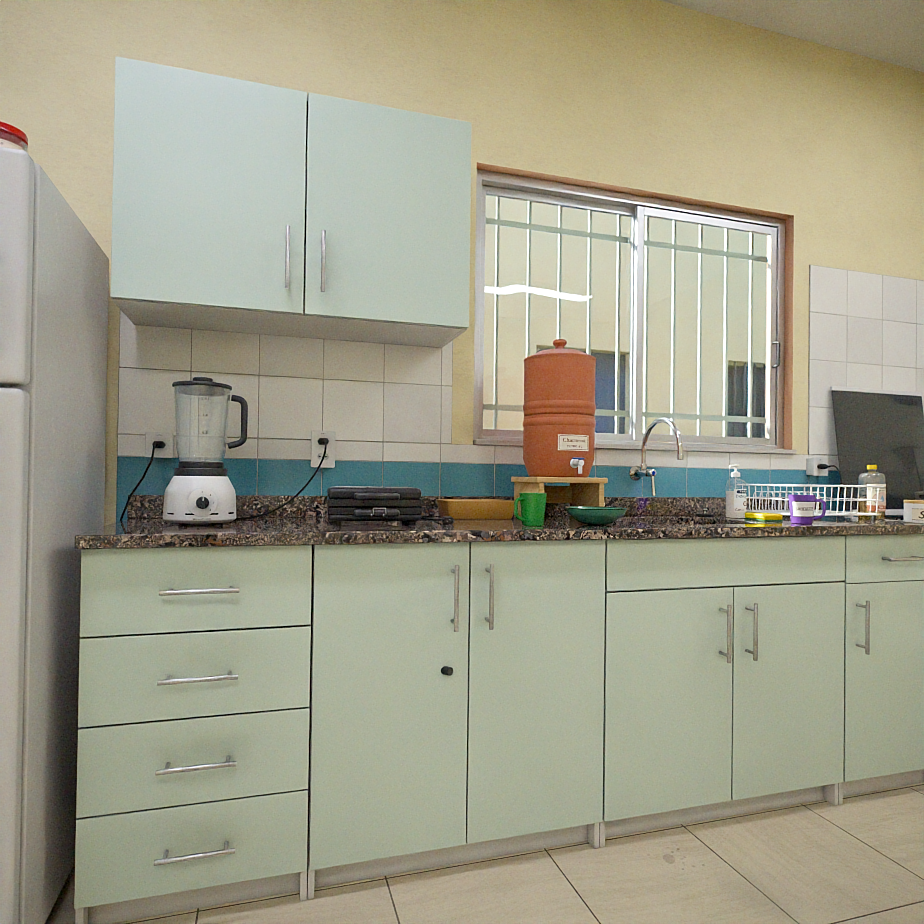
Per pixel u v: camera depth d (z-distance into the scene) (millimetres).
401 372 2139
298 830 1515
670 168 2467
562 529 1696
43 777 1361
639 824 1857
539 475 2042
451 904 1531
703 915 1504
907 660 2089
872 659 2045
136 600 1416
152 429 1913
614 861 1712
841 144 2720
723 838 1829
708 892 1588
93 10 1882
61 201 1414
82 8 1873
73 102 1864
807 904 1548
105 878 1394
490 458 2231
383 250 1809
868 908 1536
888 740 2063
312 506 2029
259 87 1713
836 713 2000
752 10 2501
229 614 1473
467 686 1643
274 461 2016
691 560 1846
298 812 1516
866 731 2036
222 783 1466
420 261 1841
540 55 2307
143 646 1420
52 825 1424
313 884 1544
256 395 2002
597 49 2376
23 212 1213
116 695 1403
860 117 2752
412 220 1835
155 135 1636
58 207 1394
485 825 1654
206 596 1459
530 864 1693
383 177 1811
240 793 1478
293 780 1513
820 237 2682
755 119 2588
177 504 1612
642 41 2434
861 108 2754
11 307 1203
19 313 1209
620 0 2407
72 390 1516
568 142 2338
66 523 1488
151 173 1633
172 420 1930
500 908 1519
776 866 1699
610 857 1730
